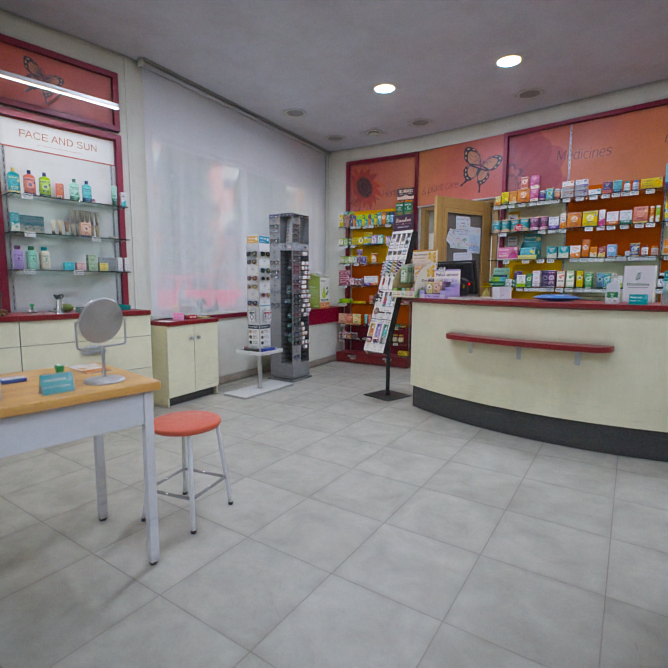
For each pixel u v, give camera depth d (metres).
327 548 1.919
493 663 1.343
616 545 1.952
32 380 1.728
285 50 3.644
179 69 3.980
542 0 2.983
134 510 2.229
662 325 2.784
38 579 1.711
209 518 2.157
